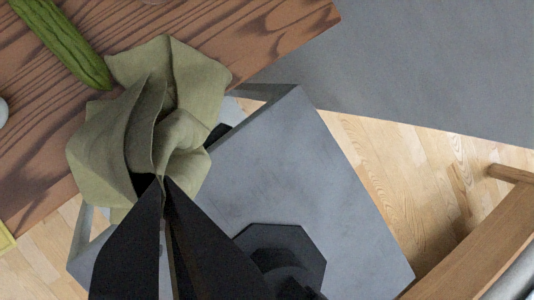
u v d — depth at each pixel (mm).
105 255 124
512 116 405
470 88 450
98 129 336
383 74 615
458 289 1305
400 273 807
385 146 1562
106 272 117
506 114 413
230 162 672
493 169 1710
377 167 1568
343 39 655
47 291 1318
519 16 315
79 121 455
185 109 437
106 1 439
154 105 313
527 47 328
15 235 455
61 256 1313
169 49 466
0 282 1265
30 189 452
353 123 1508
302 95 684
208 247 141
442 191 1683
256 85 864
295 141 695
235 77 494
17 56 422
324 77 811
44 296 1317
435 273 1443
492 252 1338
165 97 457
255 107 1402
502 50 363
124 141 259
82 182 453
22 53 423
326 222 737
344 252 759
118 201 463
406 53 529
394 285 809
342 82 756
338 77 758
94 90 454
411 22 477
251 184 688
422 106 571
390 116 675
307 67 852
